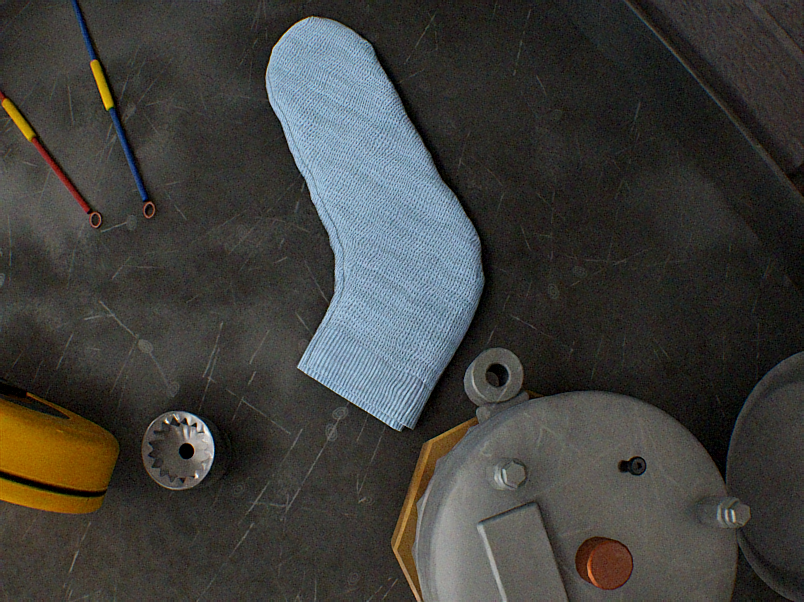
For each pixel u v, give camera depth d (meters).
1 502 0.403
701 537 0.268
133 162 0.446
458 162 0.458
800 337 0.442
